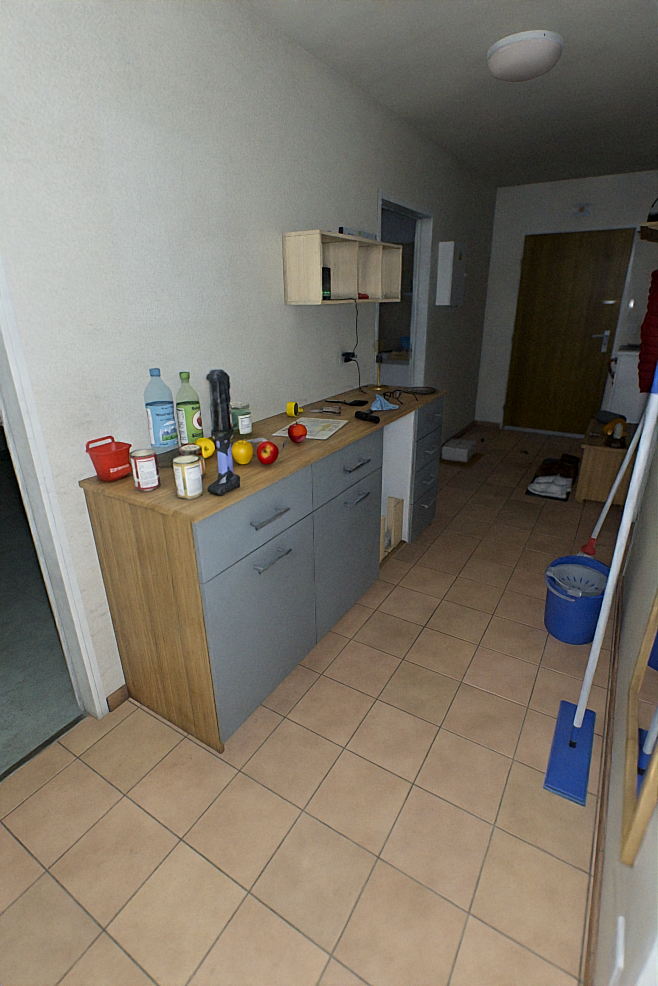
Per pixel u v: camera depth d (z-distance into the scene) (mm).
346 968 1079
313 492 1766
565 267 4614
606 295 4511
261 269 2047
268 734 1673
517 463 4324
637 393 3811
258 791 1478
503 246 4854
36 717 1752
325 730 1686
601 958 980
